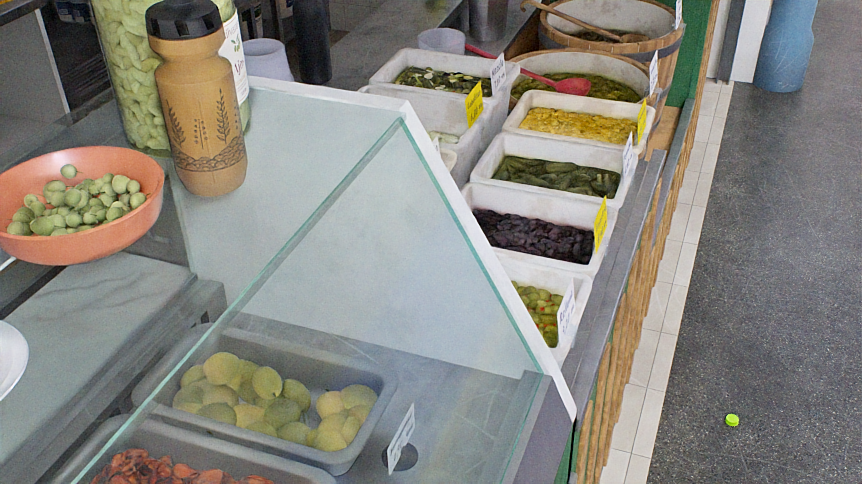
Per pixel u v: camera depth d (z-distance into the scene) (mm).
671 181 2367
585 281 1376
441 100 1794
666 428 2285
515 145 1788
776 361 2489
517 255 1436
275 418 1110
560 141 1756
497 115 1891
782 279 2800
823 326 2610
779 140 3557
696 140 3569
